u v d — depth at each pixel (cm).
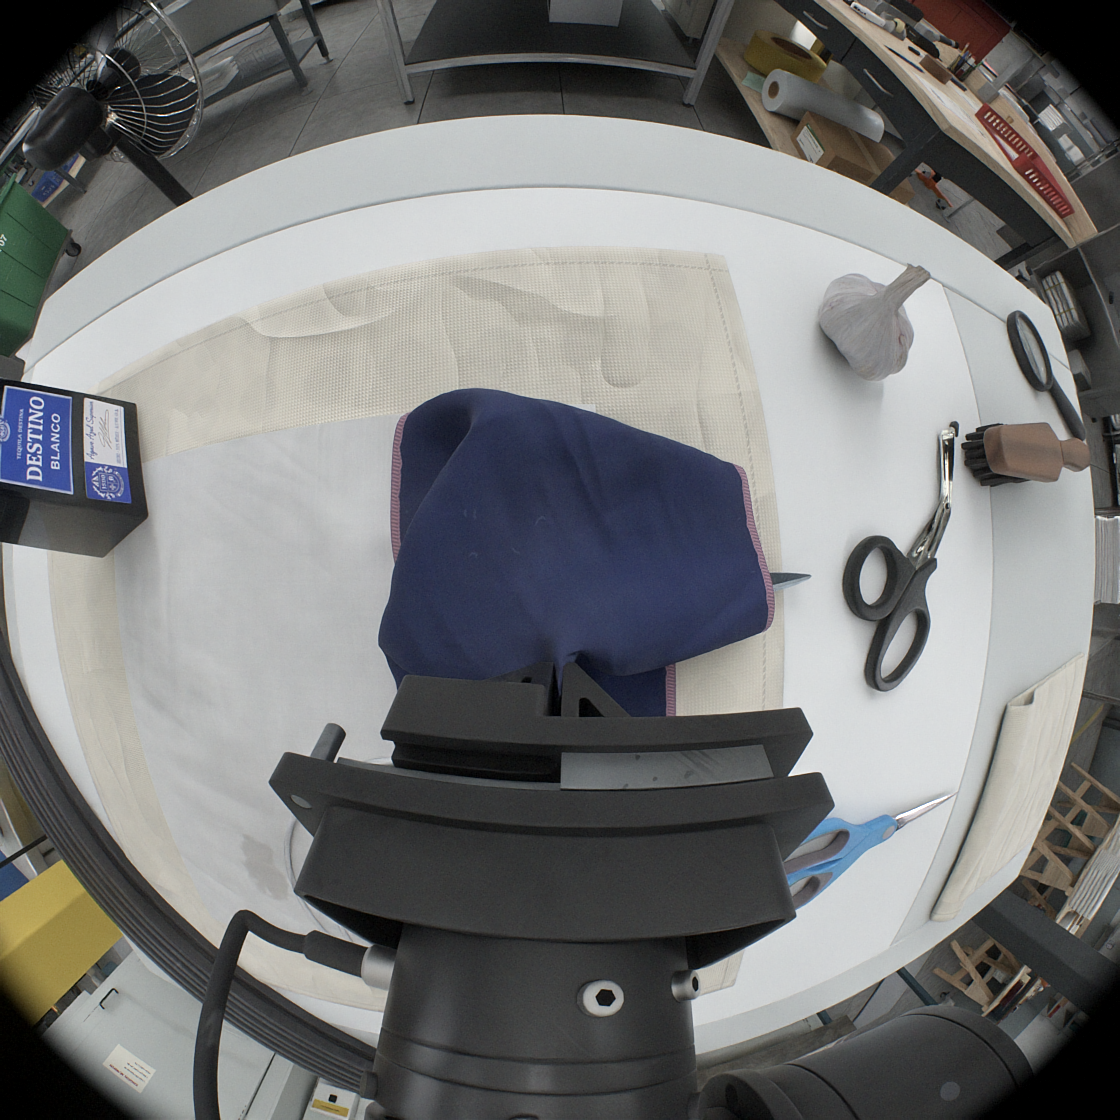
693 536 17.3
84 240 89.6
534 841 5.8
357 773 6.3
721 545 17.4
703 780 6.6
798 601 18.6
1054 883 69.8
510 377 17.6
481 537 14.7
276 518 17.0
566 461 16.1
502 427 14.7
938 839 20.0
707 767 6.9
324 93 98.4
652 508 17.2
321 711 17.2
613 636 14.0
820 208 18.5
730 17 78.6
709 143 18.0
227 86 72.8
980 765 20.0
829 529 18.6
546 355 17.6
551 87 104.8
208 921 16.8
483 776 7.8
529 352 17.6
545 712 8.7
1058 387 18.9
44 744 14.9
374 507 17.3
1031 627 20.1
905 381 18.9
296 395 17.0
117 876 14.0
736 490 17.5
